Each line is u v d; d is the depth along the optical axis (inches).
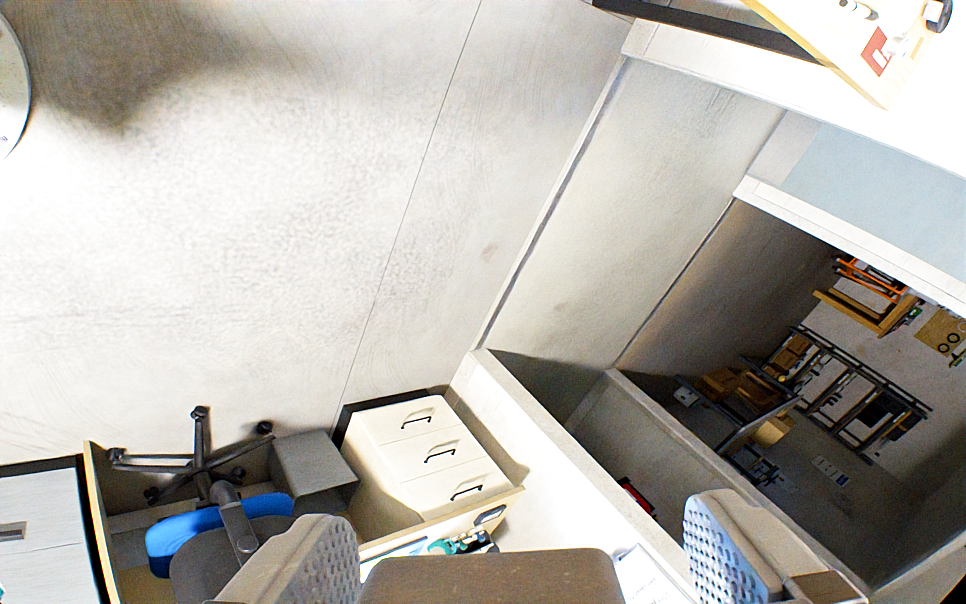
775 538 3.74
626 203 89.10
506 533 89.87
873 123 43.64
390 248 67.38
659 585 64.40
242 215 53.21
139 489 73.29
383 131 55.22
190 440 72.09
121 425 63.22
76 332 51.43
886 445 208.15
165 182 46.56
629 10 53.10
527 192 73.89
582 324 112.25
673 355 161.28
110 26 35.68
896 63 33.22
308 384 77.52
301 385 76.82
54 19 33.08
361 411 83.54
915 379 199.07
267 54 43.69
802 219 96.97
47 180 40.56
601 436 140.93
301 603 3.97
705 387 198.99
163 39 38.44
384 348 81.27
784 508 167.23
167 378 62.32
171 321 57.18
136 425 64.62
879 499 186.52
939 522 146.82
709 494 4.75
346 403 86.08
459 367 96.91
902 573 82.83
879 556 155.43
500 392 88.68
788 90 49.42
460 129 60.31
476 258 77.99
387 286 71.98
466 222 71.52
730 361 208.68
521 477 85.80
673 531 123.87
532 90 61.83
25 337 48.44
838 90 45.67
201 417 67.25
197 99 43.16
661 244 106.20
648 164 84.68
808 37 25.31
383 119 54.24
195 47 40.18
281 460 78.69
